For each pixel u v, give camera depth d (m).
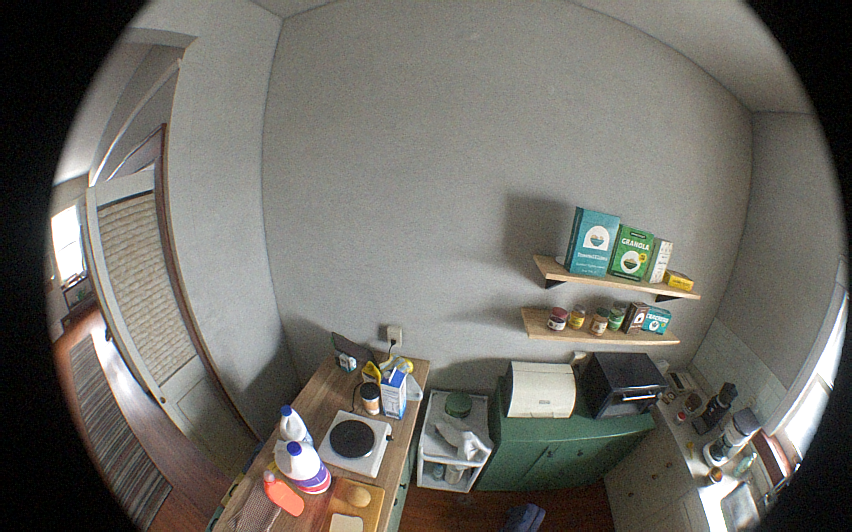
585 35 0.651
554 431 0.968
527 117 0.861
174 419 0.572
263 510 0.407
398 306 1.251
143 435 0.615
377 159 0.997
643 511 0.636
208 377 0.901
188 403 0.706
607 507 0.984
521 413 1.048
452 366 1.358
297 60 0.818
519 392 1.064
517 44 0.733
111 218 0.296
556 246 1.044
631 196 0.907
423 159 0.979
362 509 0.540
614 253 0.893
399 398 0.899
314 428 0.826
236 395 0.959
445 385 1.424
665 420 0.848
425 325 1.273
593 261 0.858
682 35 0.393
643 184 0.874
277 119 0.949
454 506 1.163
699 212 0.848
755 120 0.452
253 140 0.933
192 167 0.609
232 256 0.967
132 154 0.446
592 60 0.701
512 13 0.666
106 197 0.245
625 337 0.942
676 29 0.383
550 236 1.032
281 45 0.773
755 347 0.597
